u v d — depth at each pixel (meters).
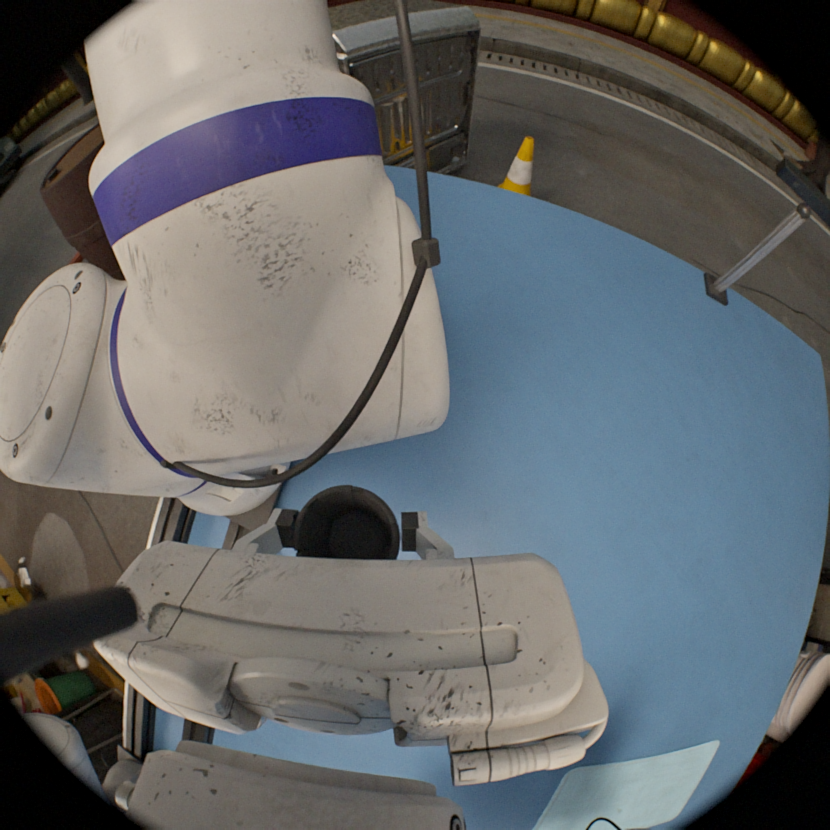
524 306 0.485
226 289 0.112
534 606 0.110
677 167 1.776
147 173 0.076
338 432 0.130
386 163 1.295
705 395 0.441
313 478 0.428
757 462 0.406
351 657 0.093
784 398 0.433
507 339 0.471
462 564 0.133
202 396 0.141
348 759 0.318
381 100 0.975
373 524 0.211
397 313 0.138
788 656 0.292
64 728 0.158
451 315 0.483
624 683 0.334
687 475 0.410
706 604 0.354
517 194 0.551
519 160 1.259
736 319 0.479
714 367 0.453
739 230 1.610
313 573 0.126
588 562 0.388
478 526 0.407
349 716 0.079
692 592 0.362
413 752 0.322
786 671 0.282
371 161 0.126
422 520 0.175
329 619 0.106
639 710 0.317
